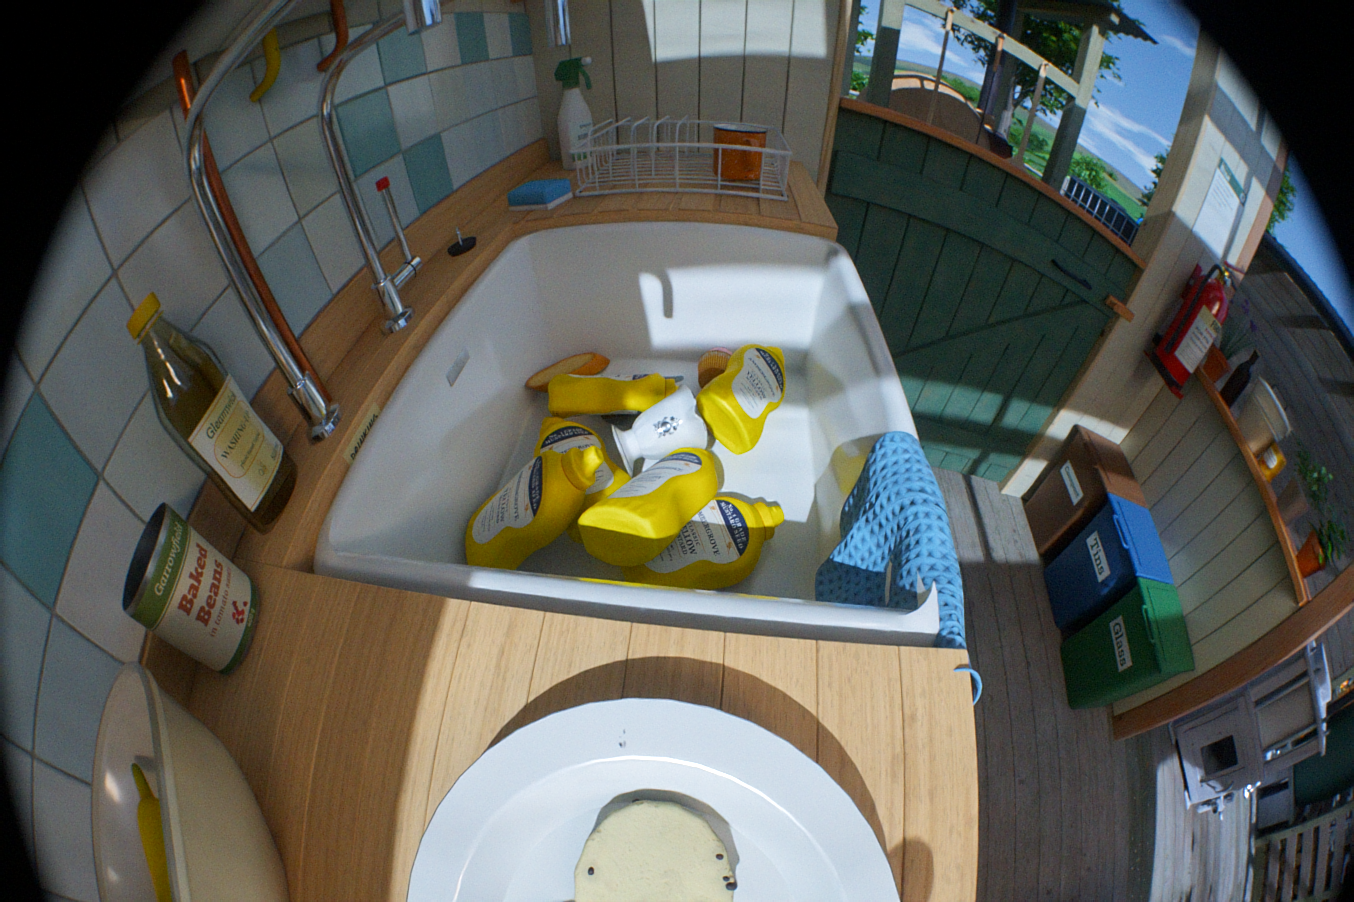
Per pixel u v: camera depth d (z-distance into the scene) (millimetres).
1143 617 686
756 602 222
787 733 178
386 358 312
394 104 231
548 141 621
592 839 144
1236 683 408
